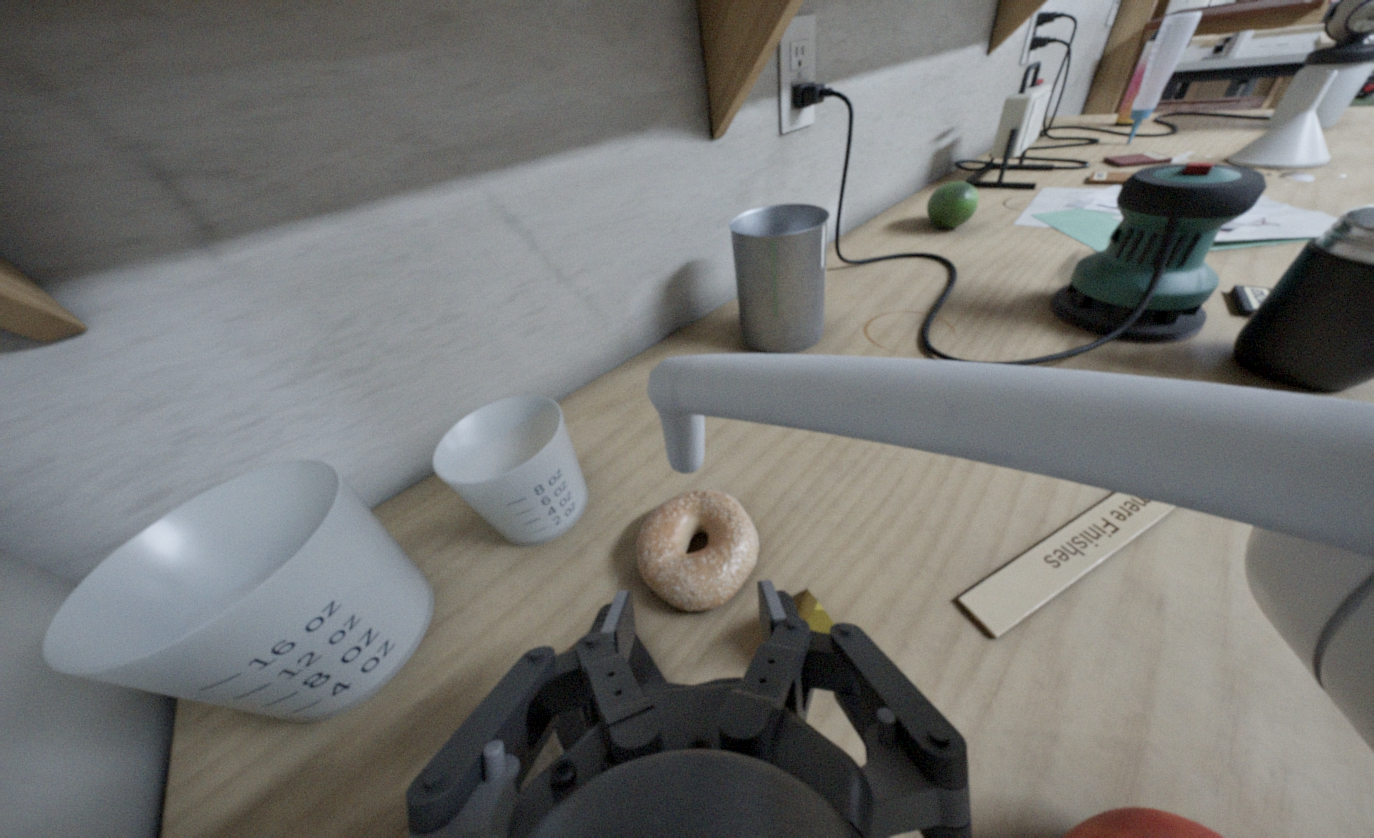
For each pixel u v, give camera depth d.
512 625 0.277
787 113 0.538
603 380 0.487
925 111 0.781
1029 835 0.177
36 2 0.195
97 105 0.215
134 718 0.253
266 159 0.260
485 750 0.109
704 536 0.309
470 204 0.343
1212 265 0.500
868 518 0.302
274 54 0.247
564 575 0.300
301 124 0.265
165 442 0.277
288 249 0.282
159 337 0.258
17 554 0.252
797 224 0.474
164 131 0.232
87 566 0.274
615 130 0.401
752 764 0.074
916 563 0.272
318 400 0.324
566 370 0.465
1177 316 0.397
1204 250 0.377
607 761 0.100
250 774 0.232
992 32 0.843
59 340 0.234
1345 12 0.781
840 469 0.340
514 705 0.125
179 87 0.230
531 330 0.419
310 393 0.319
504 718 0.120
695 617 0.265
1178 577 0.245
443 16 0.290
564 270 0.419
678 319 0.551
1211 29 1.269
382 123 0.290
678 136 0.450
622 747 0.099
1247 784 0.180
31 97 0.203
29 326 0.217
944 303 0.516
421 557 0.329
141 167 0.231
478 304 0.376
